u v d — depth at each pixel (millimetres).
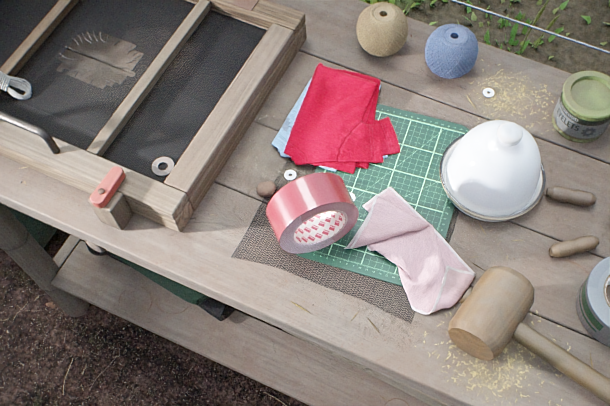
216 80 1052
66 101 1037
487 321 839
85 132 1013
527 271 953
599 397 856
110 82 1091
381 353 905
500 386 886
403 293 940
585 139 1033
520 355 903
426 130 1047
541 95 1079
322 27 1138
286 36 1058
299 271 953
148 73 1033
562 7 2256
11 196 1006
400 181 1010
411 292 930
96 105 1033
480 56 1112
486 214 973
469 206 973
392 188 1005
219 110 1000
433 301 930
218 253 966
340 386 1485
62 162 964
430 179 1011
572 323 921
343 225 929
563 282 946
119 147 1002
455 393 882
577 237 956
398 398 1474
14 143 977
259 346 1523
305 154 1015
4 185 1014
